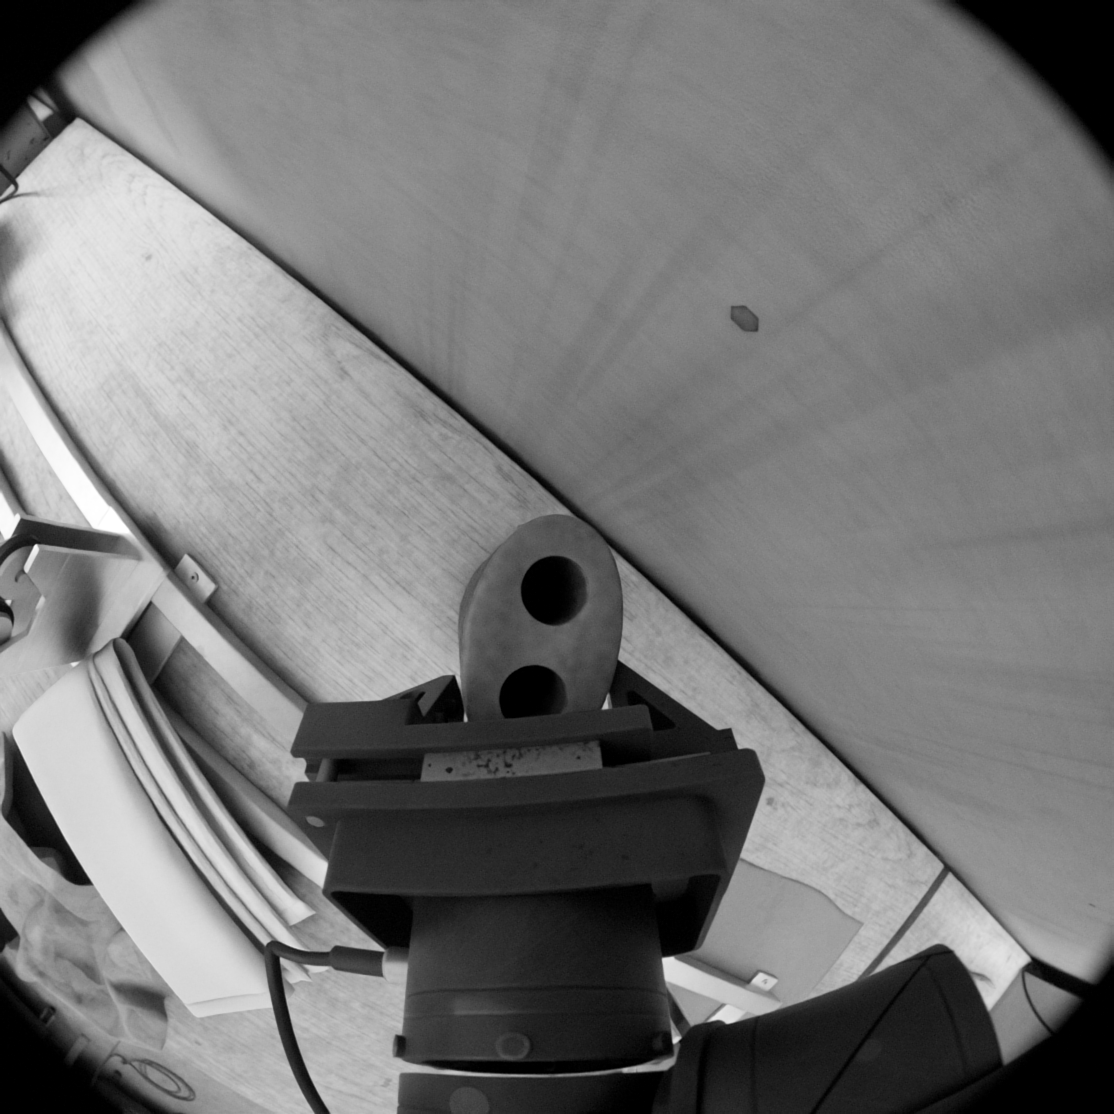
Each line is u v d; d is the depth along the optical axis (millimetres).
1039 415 65
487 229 145
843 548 157
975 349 68
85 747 216
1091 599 78
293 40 94
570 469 287
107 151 273
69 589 199
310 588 302
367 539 309
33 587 191
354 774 124
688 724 145
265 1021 270
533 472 342
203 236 294
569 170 103
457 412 346
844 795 356
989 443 81
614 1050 64
